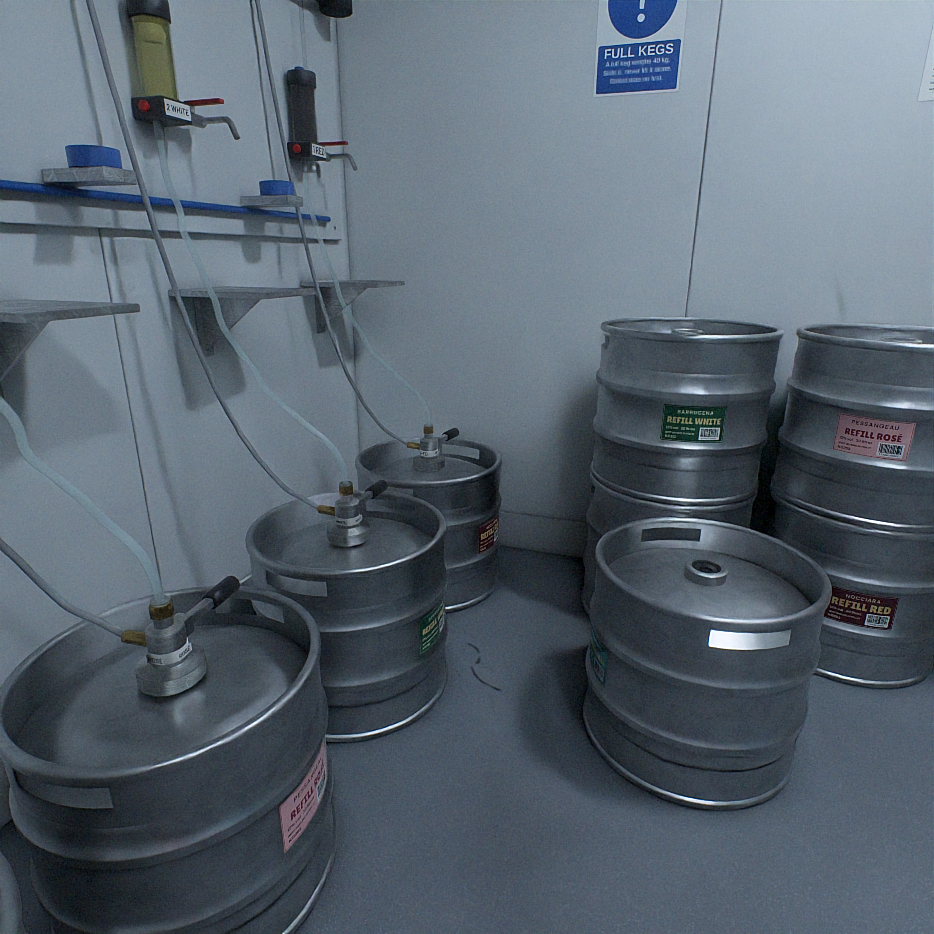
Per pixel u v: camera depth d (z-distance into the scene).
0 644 0.965
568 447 1.801
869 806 1.037
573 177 1.580
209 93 1.231
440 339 1.825
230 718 0.769
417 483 1.467
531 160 1.599
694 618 0.928
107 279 1.080
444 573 1.267
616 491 1.405
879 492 1.204
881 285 1.442
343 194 1.777
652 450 1.315
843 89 1.356
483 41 1.551
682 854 0.952
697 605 1.018
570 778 1.089
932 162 1.346
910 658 1.304
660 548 1.269
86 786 0.646
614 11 1.444
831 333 1.453
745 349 1.231
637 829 0.993
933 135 1.331
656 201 1.537
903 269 1.420
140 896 0.700
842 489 1.243
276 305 1.536
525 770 1.105
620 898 0.886
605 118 1.517
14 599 0.979
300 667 0.894
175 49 1.141
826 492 1.269
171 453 1.259
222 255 1.338
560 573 1.792
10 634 0.979
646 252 1.579
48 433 1.004
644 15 1.428
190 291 1.189
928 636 1.288
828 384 1.232
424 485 1.467
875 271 1.438
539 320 1.717
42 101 0.921
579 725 1.212
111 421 1.115
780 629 0.924
